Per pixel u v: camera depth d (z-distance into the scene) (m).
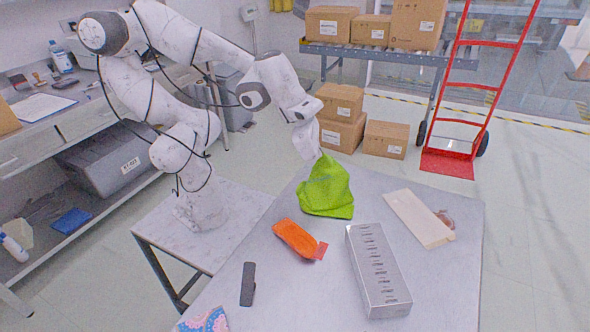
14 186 1.764
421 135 2.357
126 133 1.922
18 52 1.617
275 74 0.716
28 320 1.455
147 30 0.734
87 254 1.750
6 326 1.436
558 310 1.410
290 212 0.910
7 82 1.584
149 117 0.827
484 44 1.846
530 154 2.364
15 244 1.442
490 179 2.148
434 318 0.650
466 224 0.852
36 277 1.640
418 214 0.880
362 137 2.551
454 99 3.155
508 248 1.687
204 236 1.019
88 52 1.665
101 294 1.549
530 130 2.637
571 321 1.369
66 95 1.487
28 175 1.811
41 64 1.693
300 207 0.926
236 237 1.011
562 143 2.467
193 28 0.756
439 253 0.779
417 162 2.331
